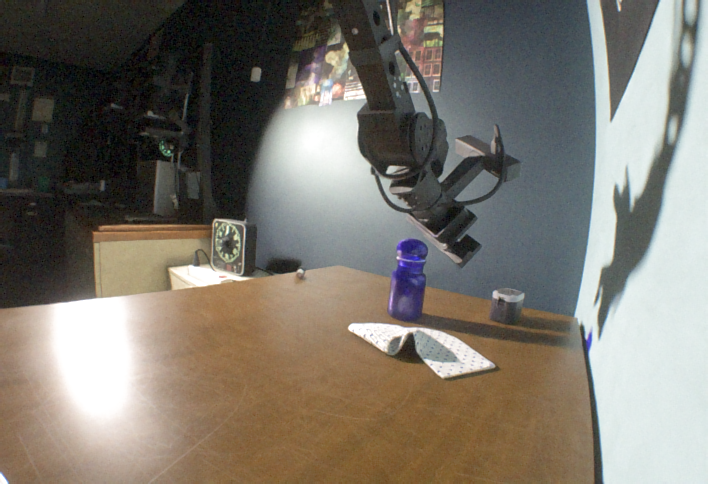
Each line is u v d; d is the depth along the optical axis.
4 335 0.229
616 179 0.399
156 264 1.158
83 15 2.054
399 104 0.322
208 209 1.444
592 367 0.353
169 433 0.194
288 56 1.334
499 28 0.808
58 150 3.210
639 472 0.115
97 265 0.952
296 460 0.196
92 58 3.058
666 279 0.166
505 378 0.338
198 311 0.452
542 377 0.336
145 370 0.268
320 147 1.216
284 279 0.712
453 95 0.907
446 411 0.273
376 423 0.251
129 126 1.870
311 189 1.244
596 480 0.177
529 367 0.364
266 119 1.413
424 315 0.559
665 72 0.171
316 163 1.228
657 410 0.126
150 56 2.595
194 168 1.441
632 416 0.161
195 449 0.185
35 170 2.973
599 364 0.317
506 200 0.828
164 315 0.412
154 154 1.706
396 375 0.341
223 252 1.233
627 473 0.129
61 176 3.305
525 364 0.373
